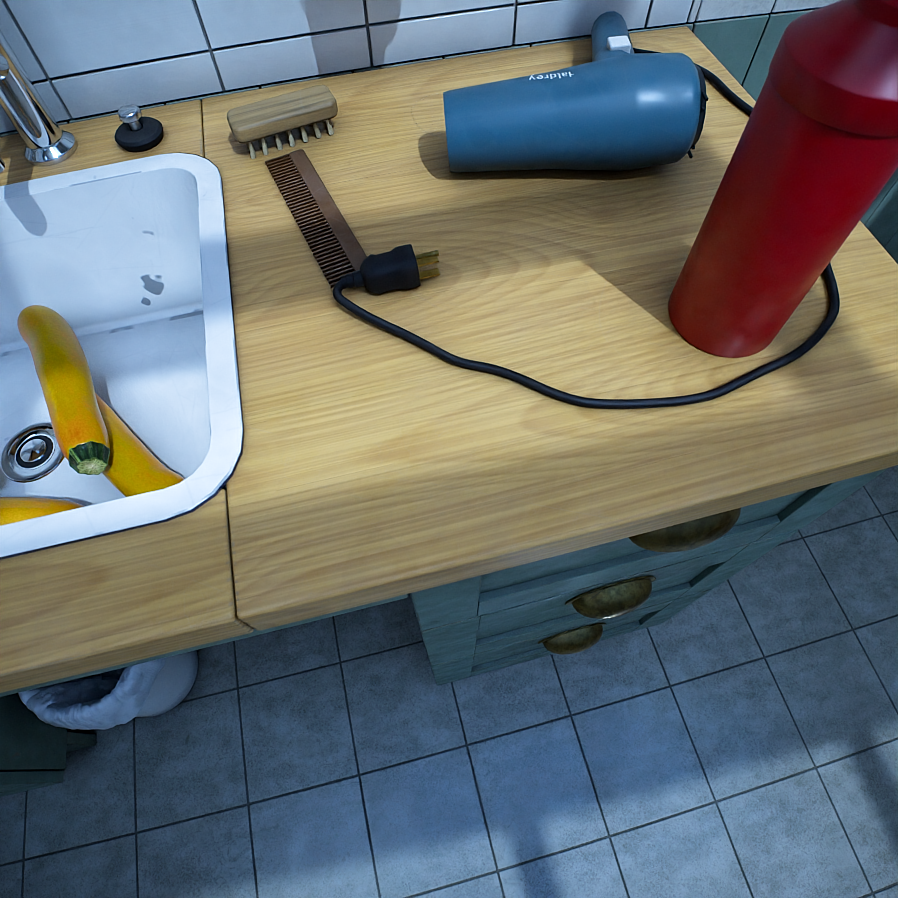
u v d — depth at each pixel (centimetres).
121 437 50.5
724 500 35.8
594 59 50.8
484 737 105.2
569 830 97.9
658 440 36.9
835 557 120.1
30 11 46.6
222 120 54.2
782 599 116.1
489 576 48.1
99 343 60.6
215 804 100.5
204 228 46.4
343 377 39.6
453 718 106.8
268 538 34.1
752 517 53.9
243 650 113.1
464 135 44.9
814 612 114.7
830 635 112.5
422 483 35.7
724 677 109.3
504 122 44.2
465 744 104.8
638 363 39.8
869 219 98.8
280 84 57.2
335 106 50.4
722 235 33.5
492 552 33.6
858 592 116.5
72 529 34.1
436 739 105.1
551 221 46.7
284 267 44.7
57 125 51.1
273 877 95.2
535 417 37.8
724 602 116.1
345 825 98.8
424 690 109.2
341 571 33.1
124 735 105.9
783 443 36.7
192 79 54.6
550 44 59.8
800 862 94.7
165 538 34.2
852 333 40.8
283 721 106.9
